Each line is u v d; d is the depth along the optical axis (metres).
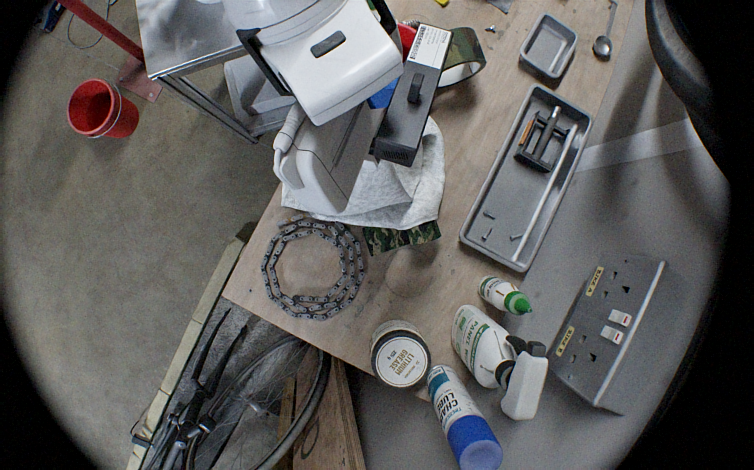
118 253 1.438
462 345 0.475
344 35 0.183
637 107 0.447
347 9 0.188
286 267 0.543
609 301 0.293
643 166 0.387
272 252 0.544
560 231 0.508
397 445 0.648
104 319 1.427
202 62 0.718
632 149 0.421
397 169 0.533
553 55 0.554
